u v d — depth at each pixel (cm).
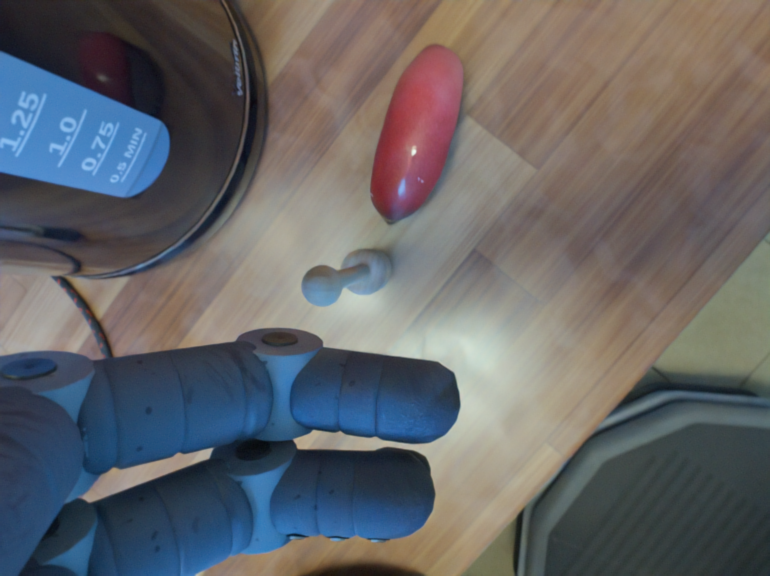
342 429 8.9
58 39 13.7
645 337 25.3
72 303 29.1
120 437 7.3
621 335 25.5
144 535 7.5
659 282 25.1
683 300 25.0
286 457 8.9
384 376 8.7
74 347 29.2
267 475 8.5
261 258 27.6
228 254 27.8
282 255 27.4
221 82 22.2
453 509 27.0
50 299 29.2
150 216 21.5
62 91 14.2
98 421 7.1
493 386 26.4
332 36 26.5
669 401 95.1
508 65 25.5
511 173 25.7
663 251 25.0
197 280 28.1
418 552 27.3
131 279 28.5
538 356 26.0
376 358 9.0
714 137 24.5
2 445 5.6
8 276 29.5
